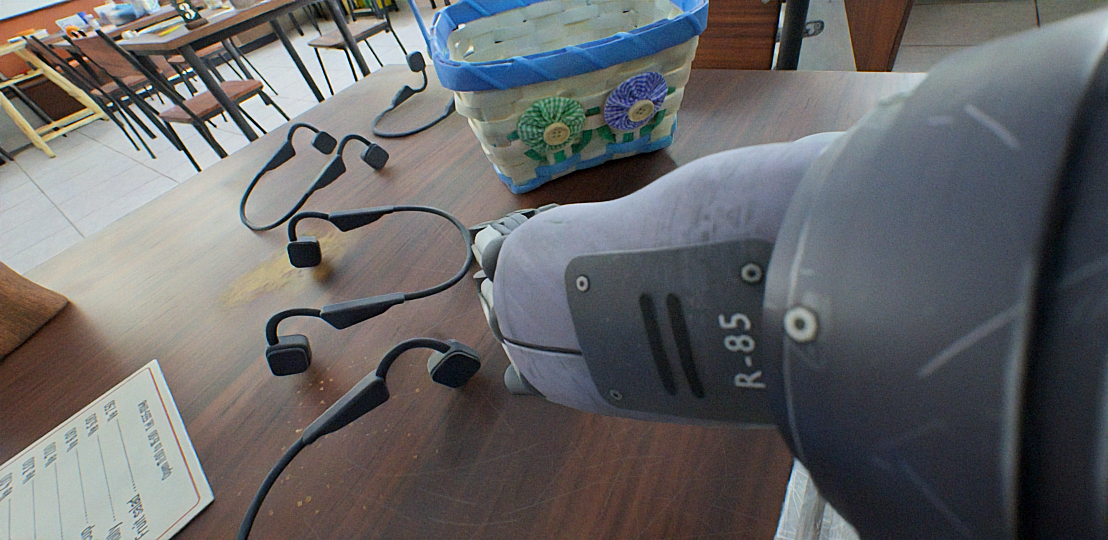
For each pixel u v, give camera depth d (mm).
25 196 3064
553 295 88
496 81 248
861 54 1401
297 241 323
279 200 438
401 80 640
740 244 63
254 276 347
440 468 199
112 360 310
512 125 277
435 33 293
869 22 1336
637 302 74
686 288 68
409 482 198
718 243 64
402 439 214
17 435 275
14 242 2487
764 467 171
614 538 165
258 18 1879
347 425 227
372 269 321
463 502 186
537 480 186
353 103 611
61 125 4163
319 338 279
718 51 496
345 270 327
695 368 72
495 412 214
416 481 197
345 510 195
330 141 490
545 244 90
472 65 245
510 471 191
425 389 233
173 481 223
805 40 742
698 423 83
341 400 203
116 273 402
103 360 312
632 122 300
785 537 150
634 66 265
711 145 341
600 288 79
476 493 188
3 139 4143
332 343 274
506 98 260
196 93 4258
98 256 436
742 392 69
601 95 275
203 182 518
